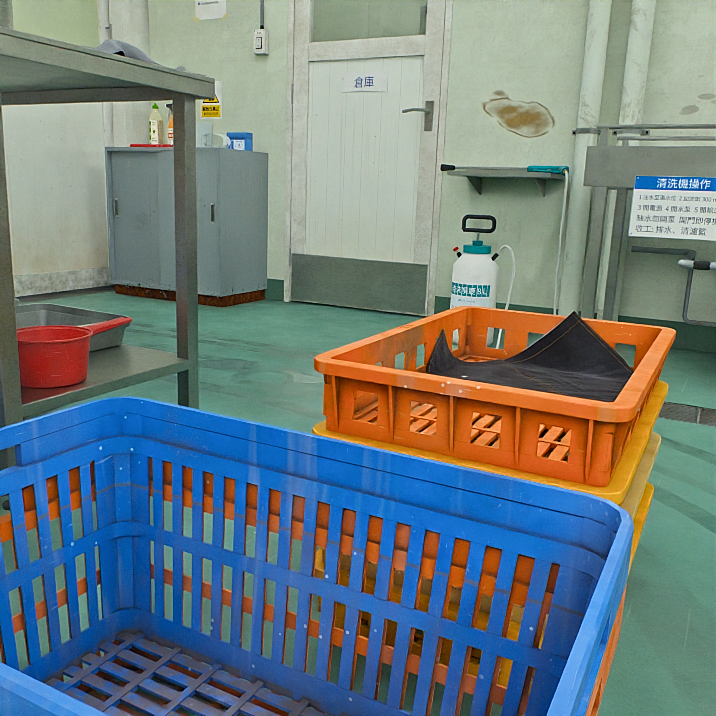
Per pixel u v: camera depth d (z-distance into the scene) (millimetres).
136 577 904
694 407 2233
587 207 3107
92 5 3929
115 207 3939
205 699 873
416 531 721
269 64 3799
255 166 3809
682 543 1326
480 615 887
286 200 3900
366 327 3339
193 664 850
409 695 895
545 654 669
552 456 895
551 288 3320
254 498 822
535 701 677
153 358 1734
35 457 794
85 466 851
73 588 840
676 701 903
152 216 3848
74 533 1275
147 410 876
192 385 1763
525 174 3036
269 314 3587
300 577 789
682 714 881
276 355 2705
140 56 1491
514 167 3295
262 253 3973
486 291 2938
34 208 3774
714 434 1968
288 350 2797
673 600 1134
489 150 3340
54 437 813
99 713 356
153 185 3806
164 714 766
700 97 2905
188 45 4017
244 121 3935
